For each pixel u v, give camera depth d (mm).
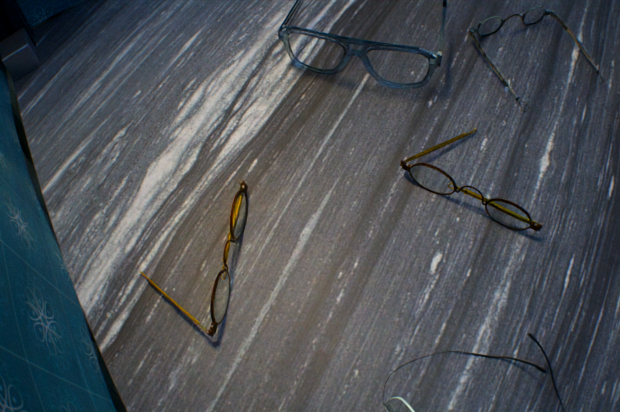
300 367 355
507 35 498
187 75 495
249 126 458
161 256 403
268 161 439
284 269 392
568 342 346
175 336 371
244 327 372
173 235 412
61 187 443
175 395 349
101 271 400
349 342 362
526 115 447
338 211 412
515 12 516
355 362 354
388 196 416
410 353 354
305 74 484
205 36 521
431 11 519
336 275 387
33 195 428
